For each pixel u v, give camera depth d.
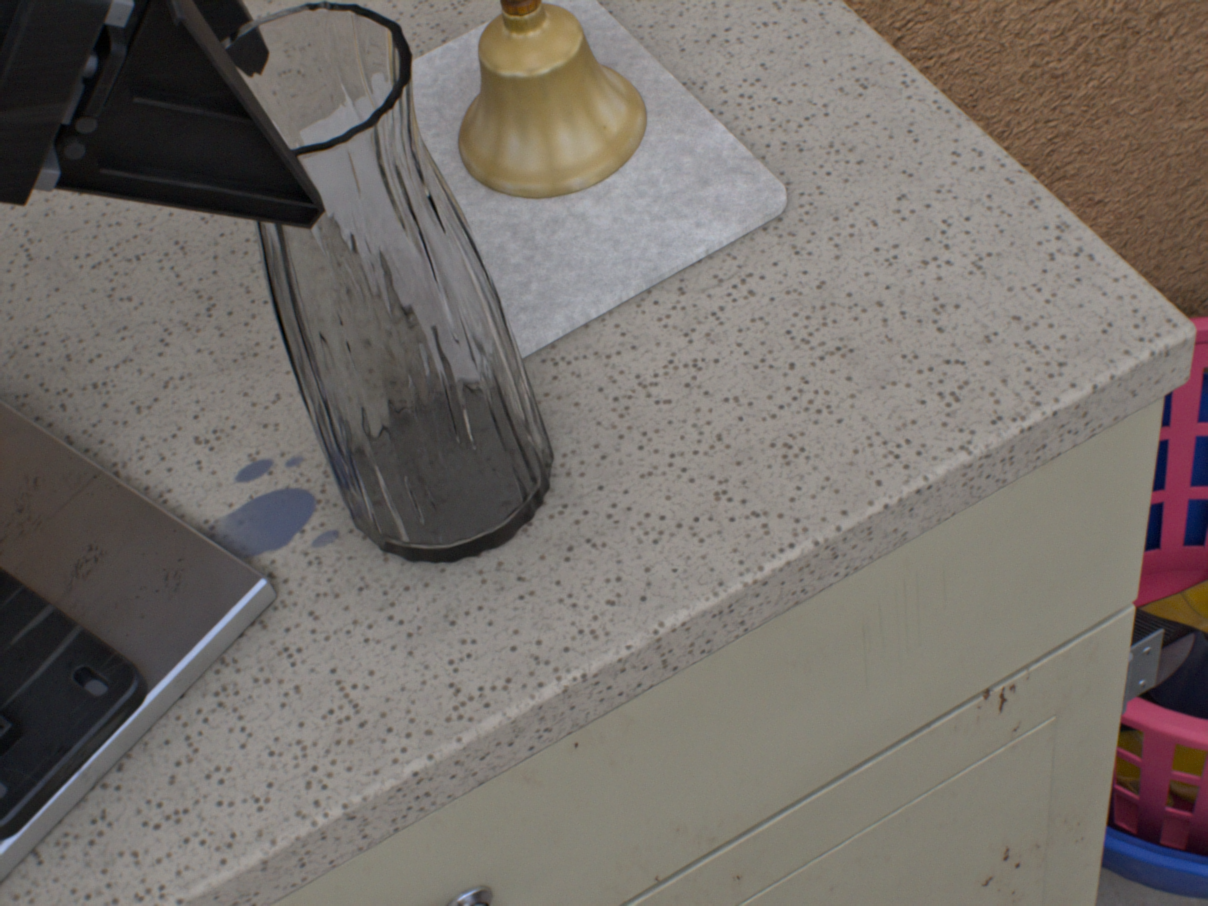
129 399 0.757
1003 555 0.748
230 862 0.625
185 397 0.753
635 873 0.782
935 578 0.733
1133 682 0.930
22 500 0.715
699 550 0.669
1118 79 1.342
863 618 0.726
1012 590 0.774
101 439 0.747
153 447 0.740
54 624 0.665
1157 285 1.566
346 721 0.650
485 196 0.788
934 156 0.766
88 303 0.794
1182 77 1.379
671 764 0.731
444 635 0.665
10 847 0.628
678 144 0.788
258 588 0.673
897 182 0.761
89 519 0.704
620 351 0.731
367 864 0.669
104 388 0.763
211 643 0.665
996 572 0.756
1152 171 1.444
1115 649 0.871
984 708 0.843
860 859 0.889
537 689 0.646
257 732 0.654
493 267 0.762
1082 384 0.686
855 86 0.798
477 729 0.641
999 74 1.271
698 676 0.694
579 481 0.696
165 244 0.808
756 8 0.838
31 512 0.710
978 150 0.764
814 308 0.728
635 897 0.804
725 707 0.721
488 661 0.656
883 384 0.700
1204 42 1.362
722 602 0.659
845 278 0.735
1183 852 1.473
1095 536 0.778
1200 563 1.639
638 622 0.655
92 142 0.493
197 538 0.690
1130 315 0.701
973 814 0.921
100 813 0.644
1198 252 1.562
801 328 0.723
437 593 0.676
